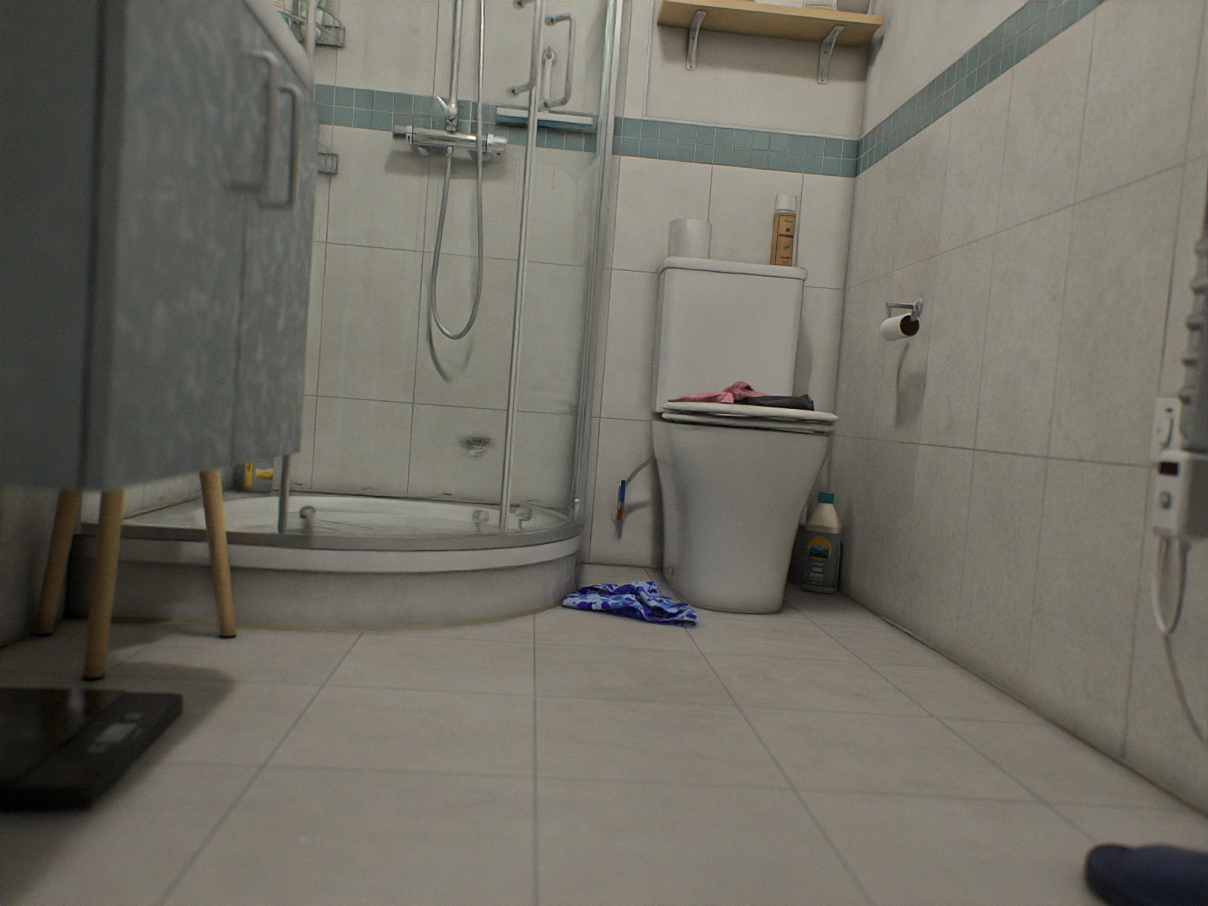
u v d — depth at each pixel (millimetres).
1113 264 1389
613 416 2559
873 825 1019
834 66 2566
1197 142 1236
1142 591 1272
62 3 696
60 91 699
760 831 980
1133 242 1348
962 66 1955
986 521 1704
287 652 1501
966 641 1747
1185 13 1282
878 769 1187
